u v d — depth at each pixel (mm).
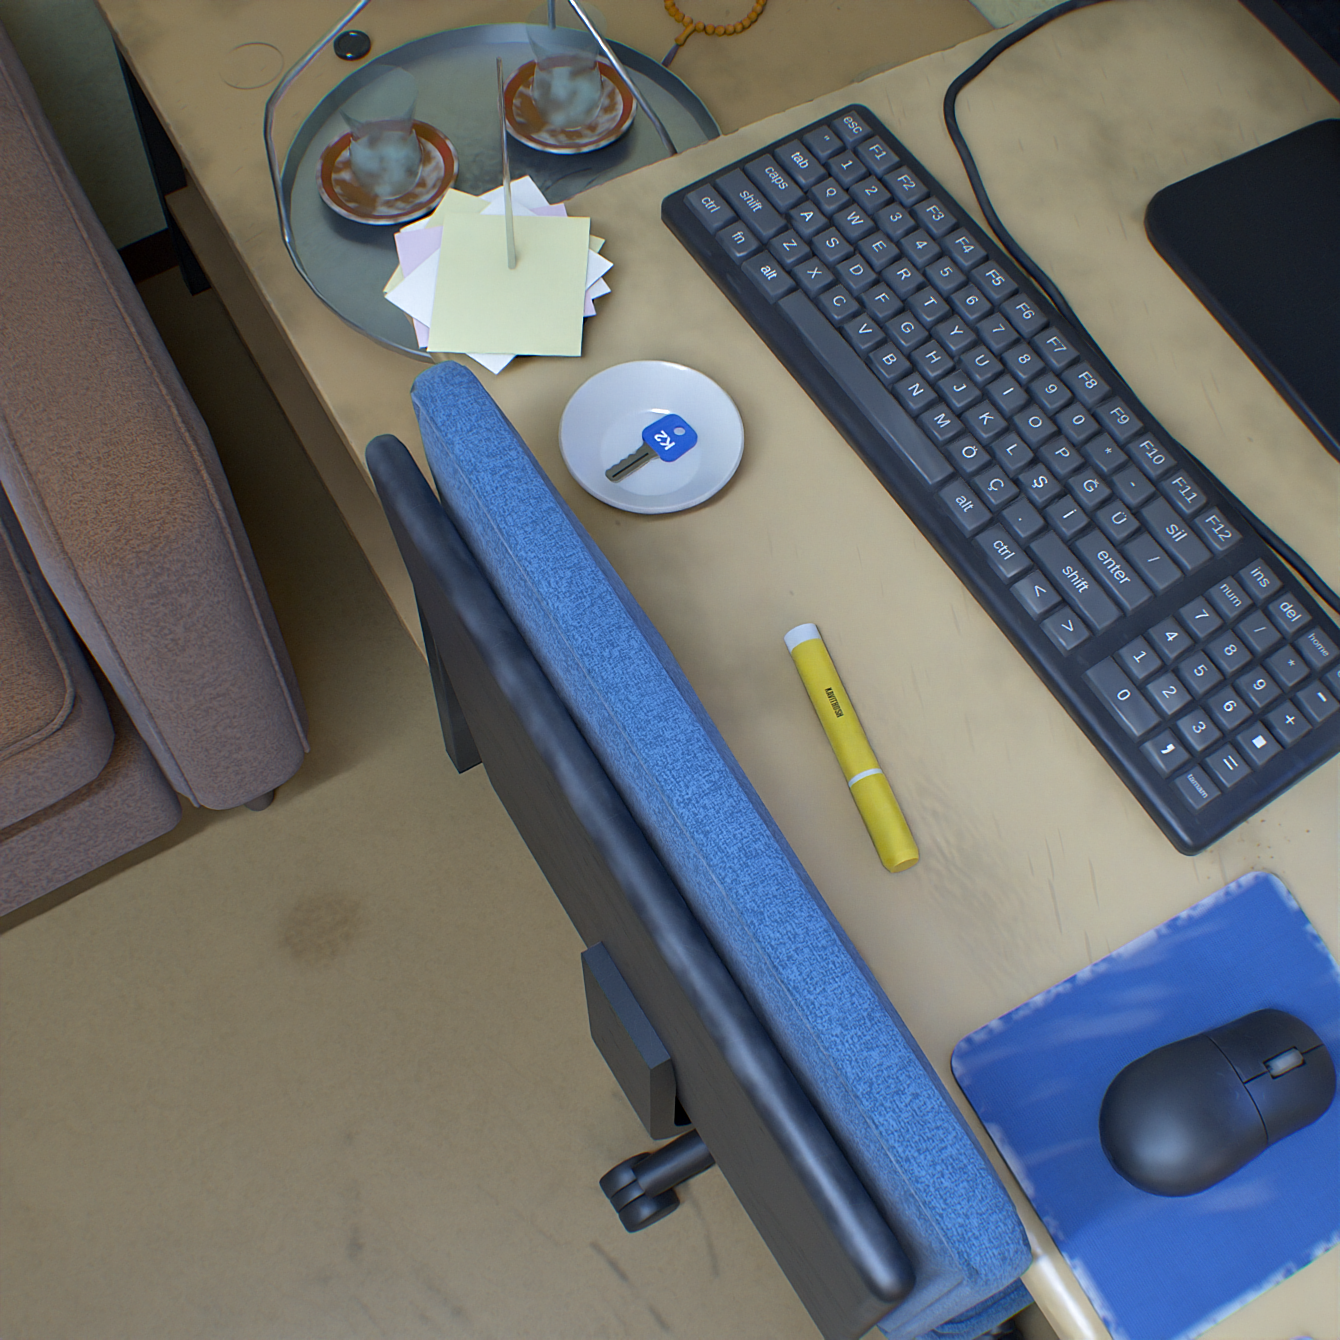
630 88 1073
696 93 1325
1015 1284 993
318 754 1609
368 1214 1427
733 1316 1404
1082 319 930
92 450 1043
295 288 1225
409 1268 1409
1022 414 873
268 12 1349
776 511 867
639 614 692
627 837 654
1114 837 799
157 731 1262
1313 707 806
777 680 826
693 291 925
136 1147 1440
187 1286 1390
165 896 1541
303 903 1545
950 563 852
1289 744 800
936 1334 985
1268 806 809
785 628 839
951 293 910
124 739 1289
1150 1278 706
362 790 1596
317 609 1676
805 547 859
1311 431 902
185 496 1058
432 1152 1453
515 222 913
